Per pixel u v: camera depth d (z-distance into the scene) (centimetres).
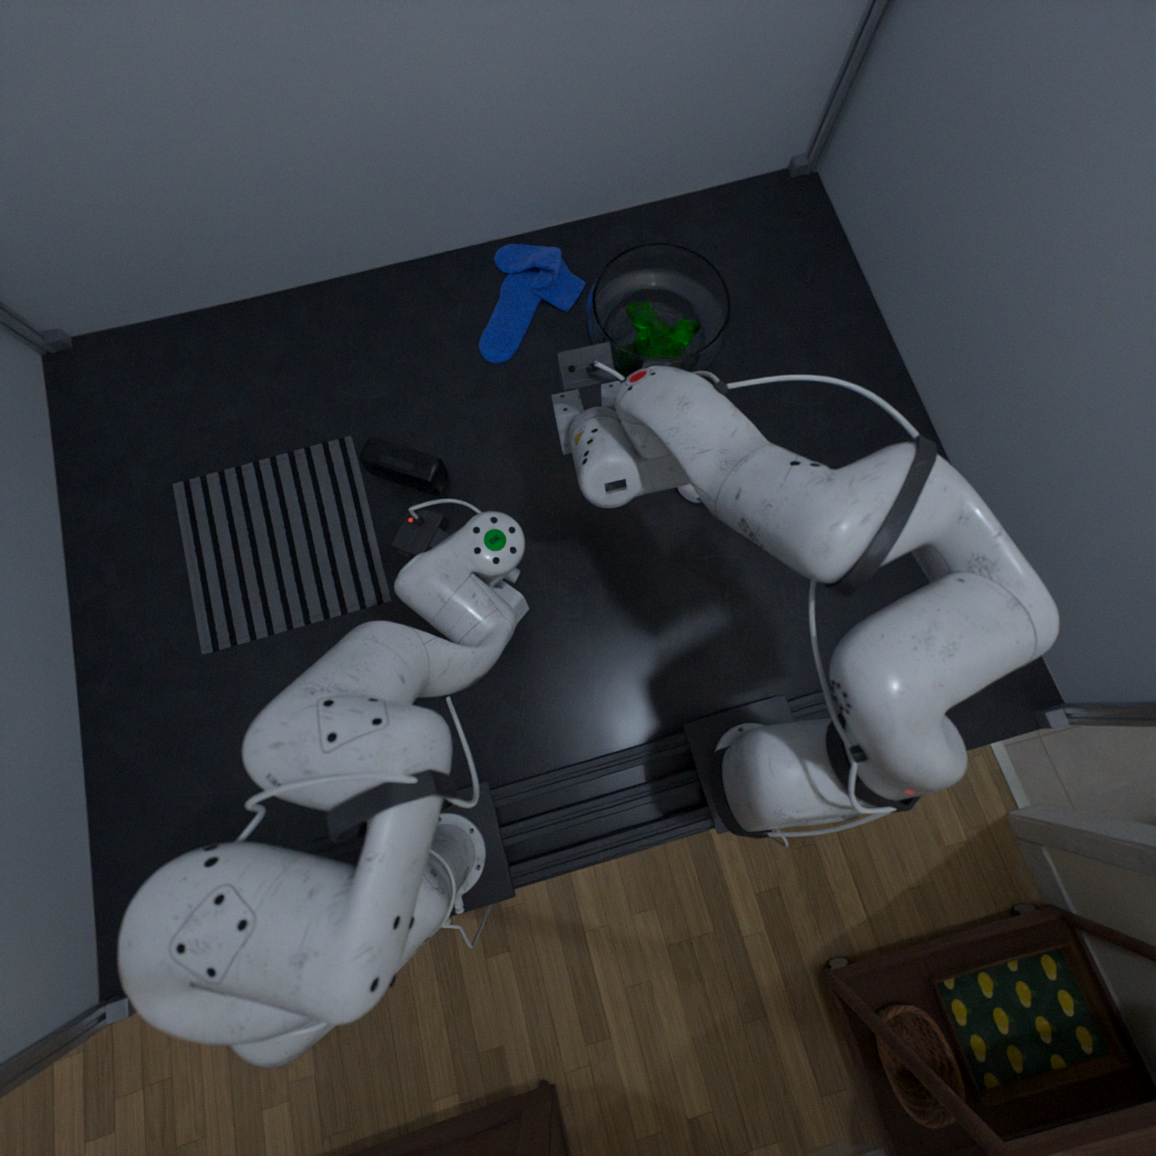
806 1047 154.7
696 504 108.1
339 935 34.5
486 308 117.6
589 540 106.6
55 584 102.6
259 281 115.3
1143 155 70.3
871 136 108.2
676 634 102.7
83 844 94.2
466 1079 153.2
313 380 114.1
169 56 79.9
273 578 105.1
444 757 42.0
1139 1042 147.8
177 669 101.5
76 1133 151.5
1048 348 86.1
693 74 100.8
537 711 99.8
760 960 159.2
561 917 161.6
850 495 42.8
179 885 36.7
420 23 83.4
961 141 91.3
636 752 95.3
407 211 109.6
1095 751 171.4
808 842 165.8
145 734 99.1
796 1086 152.8
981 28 84.8
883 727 40.2
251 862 38.1
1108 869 140.5
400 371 114.5
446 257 120.4
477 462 110.1
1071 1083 142.6
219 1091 153.0
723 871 164.2
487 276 119.3
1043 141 80.1
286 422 112.1
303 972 34.0
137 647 102.4
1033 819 158.7
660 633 102.8
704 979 158.2
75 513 108.0
